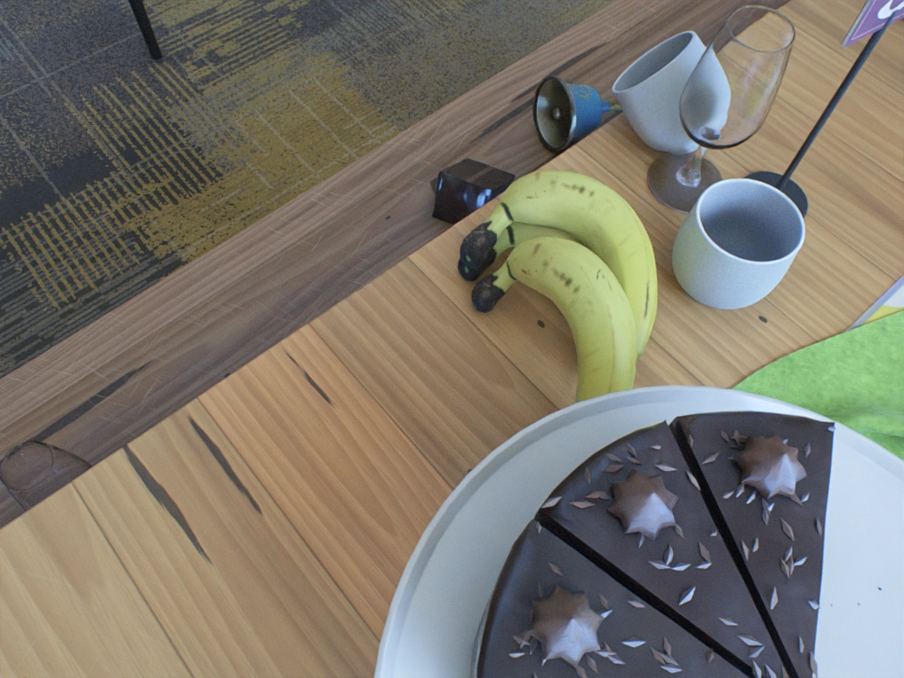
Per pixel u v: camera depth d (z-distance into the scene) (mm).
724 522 289
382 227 938
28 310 1379
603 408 386
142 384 821
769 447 289
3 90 1657
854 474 375
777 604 273
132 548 451
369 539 458
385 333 530
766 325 542
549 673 259
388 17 1816
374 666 422
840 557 354
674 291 555
